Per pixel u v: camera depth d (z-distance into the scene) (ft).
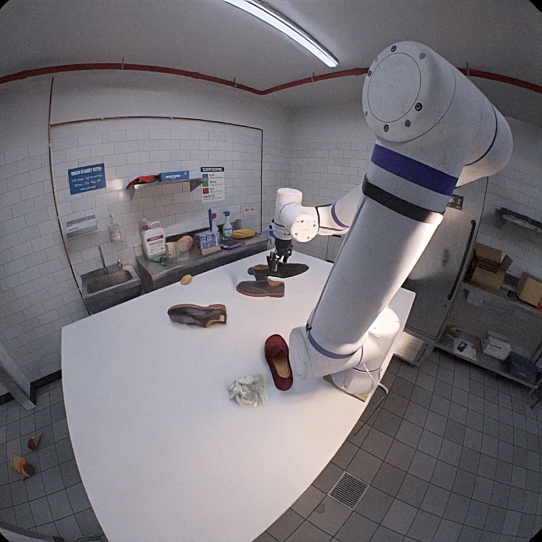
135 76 3.346
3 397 2.277
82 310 4.445
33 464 1.474
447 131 0.460
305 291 4.228
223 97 5.445
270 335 3.051
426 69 0.339
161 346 2.698
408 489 2.179
